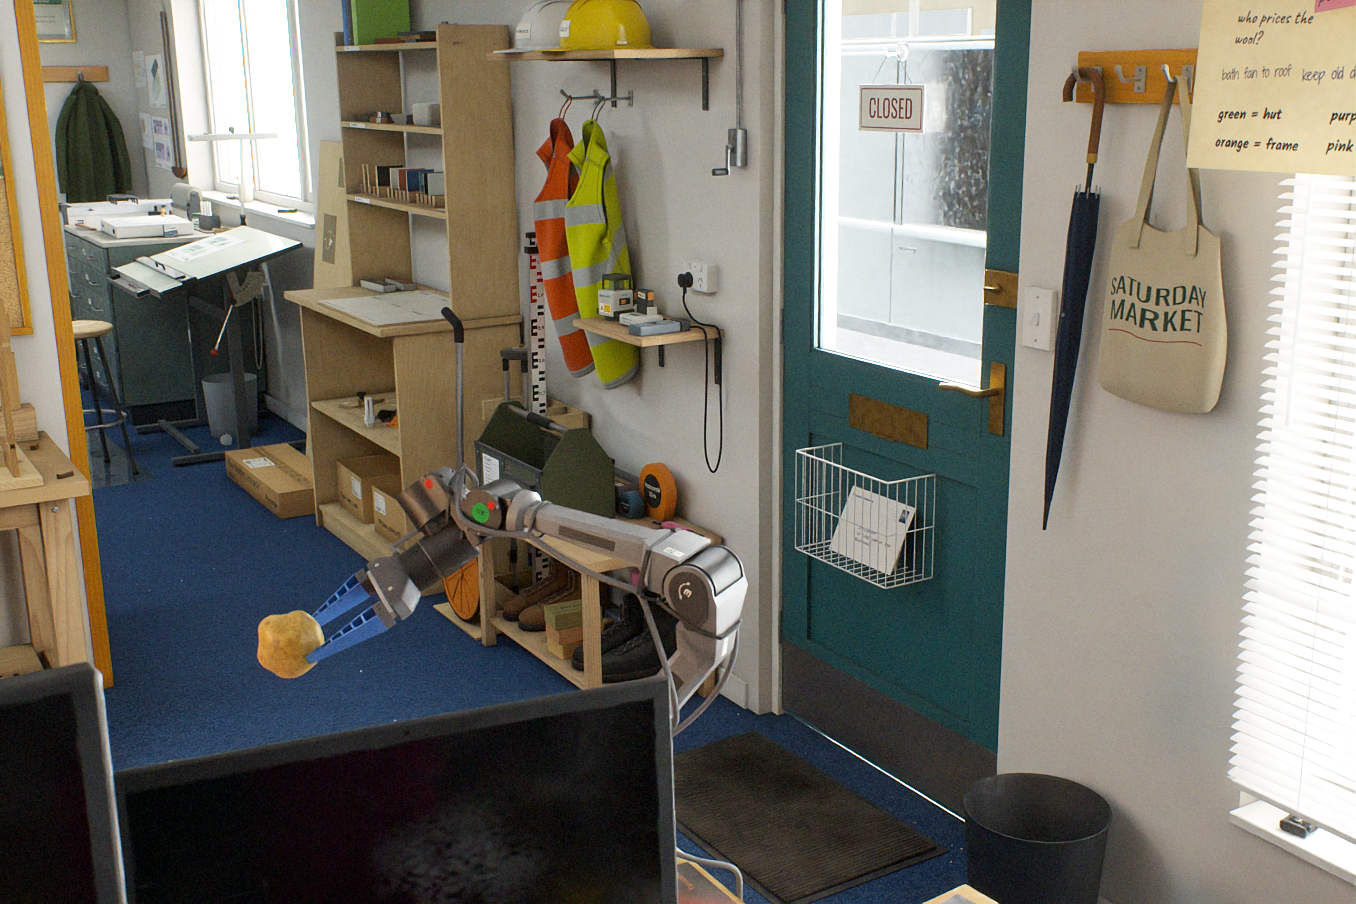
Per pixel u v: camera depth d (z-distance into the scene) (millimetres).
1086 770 2969
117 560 5352
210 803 1045
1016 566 3058
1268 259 2444
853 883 3174
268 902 1073
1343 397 2298
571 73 4400
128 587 5070
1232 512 2576
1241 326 2507
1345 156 2157
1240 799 2653
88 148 9065
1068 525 2915
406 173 5092
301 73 7020
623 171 4217
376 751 1083
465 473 1760
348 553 5389
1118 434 2772
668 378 4164
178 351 7401
